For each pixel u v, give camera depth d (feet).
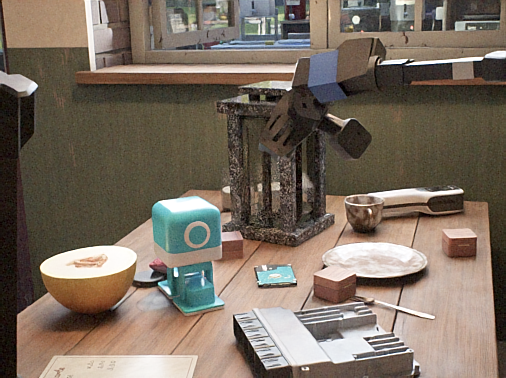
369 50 3.174
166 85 6.691
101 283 3.903
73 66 6.881
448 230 4.929
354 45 3.223
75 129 7.035
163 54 7.572
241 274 4.632
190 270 4.132
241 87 5.150
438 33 6.897
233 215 5.352
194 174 6.832
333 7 7.085
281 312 3.740
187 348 3.693
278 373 3.201
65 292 3.915
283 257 4.903
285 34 19.628
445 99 6.091
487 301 4.134
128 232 7.159
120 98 6.838
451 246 4.800
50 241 7.412
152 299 4.291
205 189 6.840
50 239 7.406
